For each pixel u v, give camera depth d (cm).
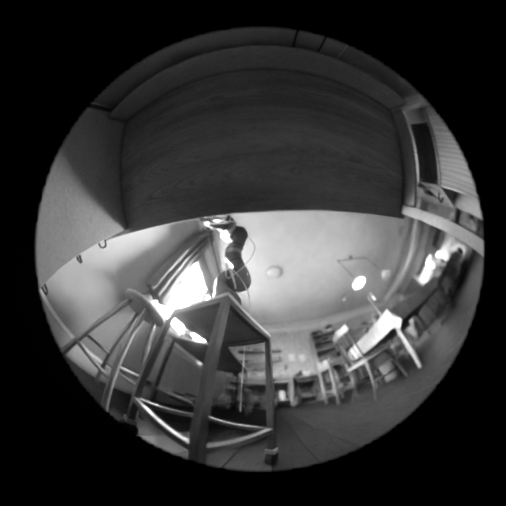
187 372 81.1
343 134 22.7
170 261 101.0
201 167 28.7
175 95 13.7
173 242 125.4
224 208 34.1
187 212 34.2
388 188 28.5
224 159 28.1
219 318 31.3
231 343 56.2
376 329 75.9
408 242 228.4
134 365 33.4
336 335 102.0
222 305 36.2
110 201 23.2
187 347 86.8
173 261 102.5
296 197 32.8
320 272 271.8
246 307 319.6
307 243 241.1
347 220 218.8
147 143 21.8
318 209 34.1
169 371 59.0
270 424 12.8
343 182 30.0
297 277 276.3
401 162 21.8
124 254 58.2
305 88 15.3
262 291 293.3
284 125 23.5
